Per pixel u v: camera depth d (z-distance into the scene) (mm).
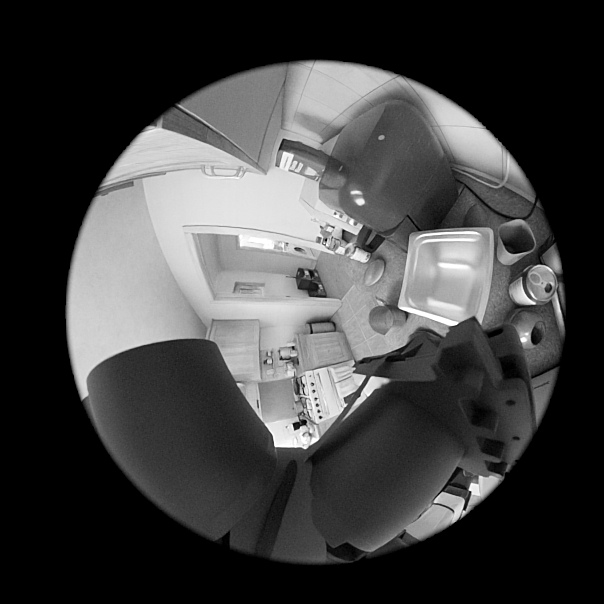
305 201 484
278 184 549
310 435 993
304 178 552
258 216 691
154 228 372
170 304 736
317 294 2464
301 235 912
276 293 2633
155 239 421
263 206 644
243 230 726
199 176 317
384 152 86
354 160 120
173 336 768
